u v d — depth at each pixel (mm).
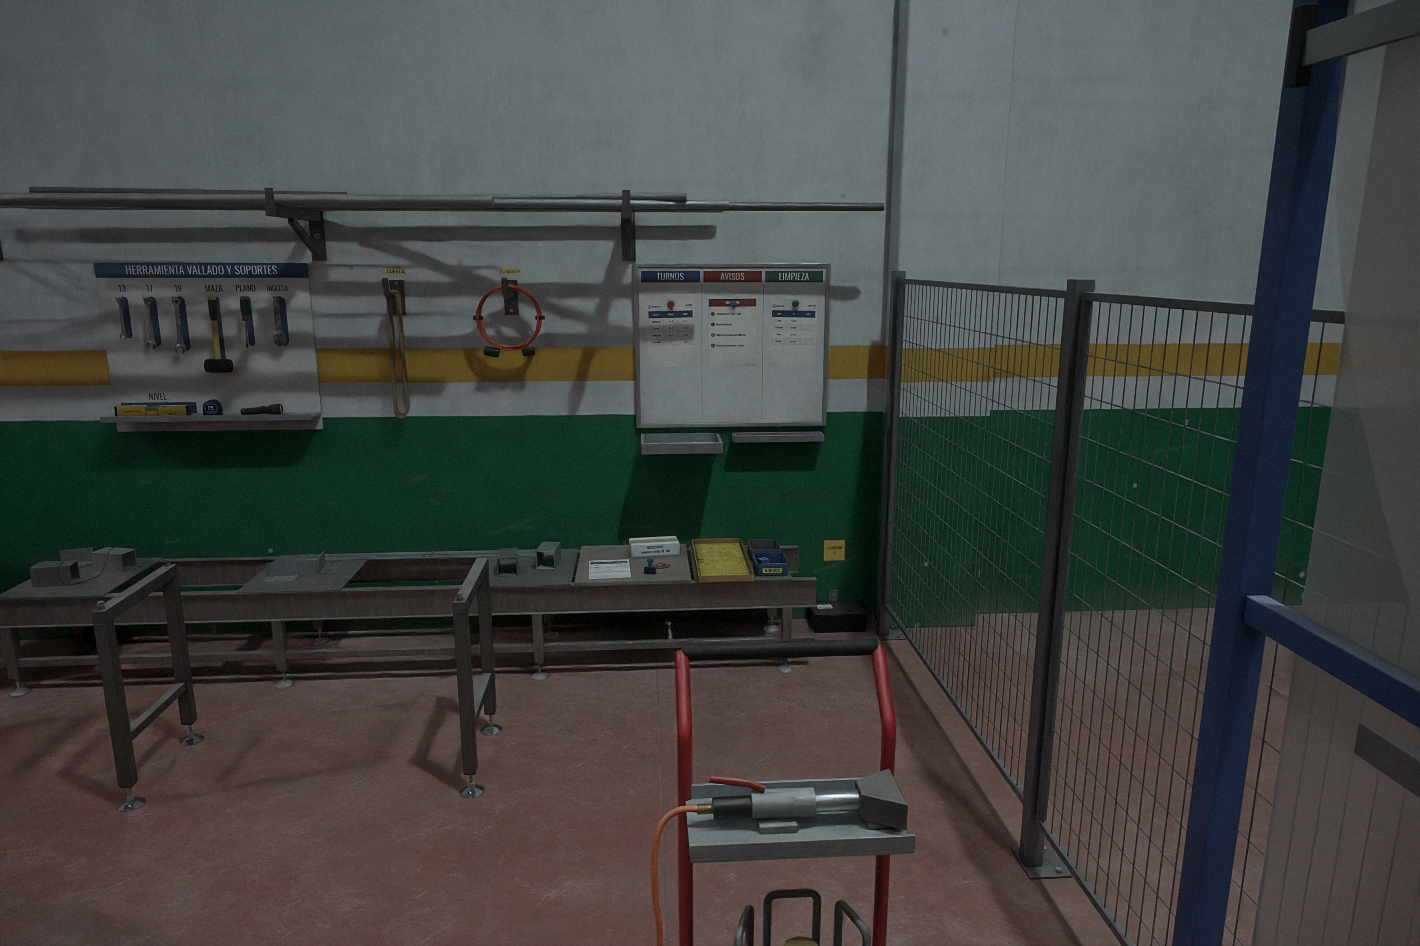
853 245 4142
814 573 4474
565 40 3869
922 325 4084
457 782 3105
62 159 3830
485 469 4245
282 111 3850
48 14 3709
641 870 2659
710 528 4386
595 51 3887
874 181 4088
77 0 3706
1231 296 4321
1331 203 4259
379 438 4178
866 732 3436
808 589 3889
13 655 3686
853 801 1483
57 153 3823
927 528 4296
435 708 3616
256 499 4199
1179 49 4058
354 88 3851
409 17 3807
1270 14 4054
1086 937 2397
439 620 4388
